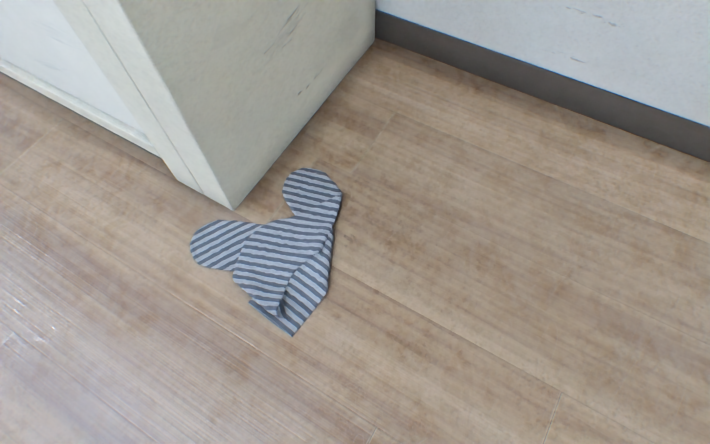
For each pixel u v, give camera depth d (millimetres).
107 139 753
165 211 680
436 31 768
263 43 553
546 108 754
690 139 677
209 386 554
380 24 820
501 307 590
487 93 775
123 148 742
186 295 613
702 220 643
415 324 583
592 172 689
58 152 743
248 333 585
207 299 609
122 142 749
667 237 631
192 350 576
